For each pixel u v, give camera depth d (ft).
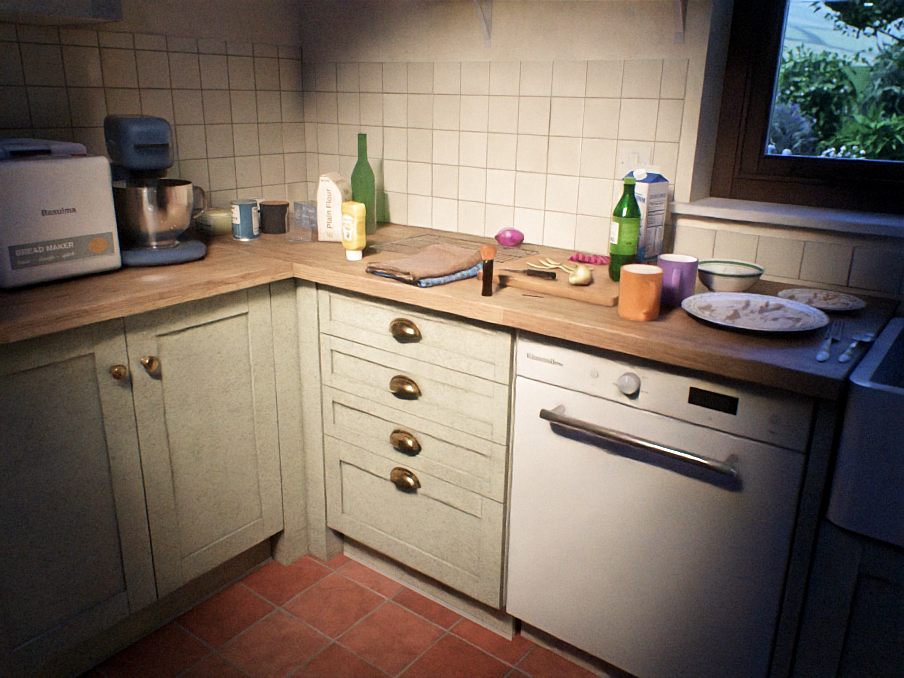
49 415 5.050
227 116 7.831
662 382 4.669
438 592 6.694
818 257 5.693
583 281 5.321
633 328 4.673
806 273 5.770
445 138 7.511
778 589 4.550
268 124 8.266
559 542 5.485
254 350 6.316
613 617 5.351
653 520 4.961
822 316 4.741
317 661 6.022
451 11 7.150
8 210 5.055
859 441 3.986
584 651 5.948
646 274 4.717
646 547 5.044
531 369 5.250
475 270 5.845
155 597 6.017
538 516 5.546
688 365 4.379
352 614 6.564
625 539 5.130
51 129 6.471
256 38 7.956
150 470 5.737
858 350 4.342
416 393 5.925
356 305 6.183
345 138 8.332
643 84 6.181
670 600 5.030
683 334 4.574
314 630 6.371
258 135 8.197
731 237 6.045
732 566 4.697
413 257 6.046
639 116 6.264
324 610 6.609
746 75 6.177
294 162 8.664
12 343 4.742
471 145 7.344
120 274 5.771
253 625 6.419
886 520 4.006
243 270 5.971
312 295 6.460
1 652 5.097
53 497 5.190
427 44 7.405
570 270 5.853
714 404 4.495
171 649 6.126
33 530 5.125
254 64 7.970
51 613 5.356
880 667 4.295
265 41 8.053
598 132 6.516
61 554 5.324
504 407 5.461
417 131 7.703
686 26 5.896
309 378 6.754
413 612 6.609
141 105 7.068
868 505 4.041
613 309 5.078
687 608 4.966
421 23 7.389
